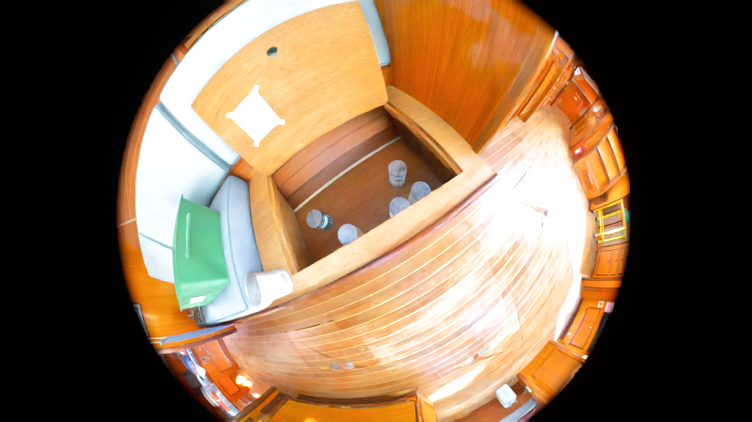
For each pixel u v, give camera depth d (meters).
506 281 0.439
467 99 0.210
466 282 0.490
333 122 0.368
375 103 0.370
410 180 0.599
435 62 0.190
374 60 0.238
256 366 0.435
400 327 0.486
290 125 0.304
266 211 0.351
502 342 0.325
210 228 0.192
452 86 0.217
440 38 0.114
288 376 0.419
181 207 0.103
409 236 0.276
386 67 0.323
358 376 0.417
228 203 0.267
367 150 0.650
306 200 0.659
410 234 0.277
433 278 0.523
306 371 0.440
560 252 0.339
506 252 0.477
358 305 0.540
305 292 0.277
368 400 0.313
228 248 0.221
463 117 0.263
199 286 0.098
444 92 0.254
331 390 0.379
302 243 0.576
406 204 0.469
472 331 0.409
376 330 0.497
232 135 0.208
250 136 0.250
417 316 0.489
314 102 0.286
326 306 0.555
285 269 0.298
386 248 0.278
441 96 0.274
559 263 0.323
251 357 0.468
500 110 0.148
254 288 0.189
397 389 0.355
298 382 0.401
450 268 0.521
